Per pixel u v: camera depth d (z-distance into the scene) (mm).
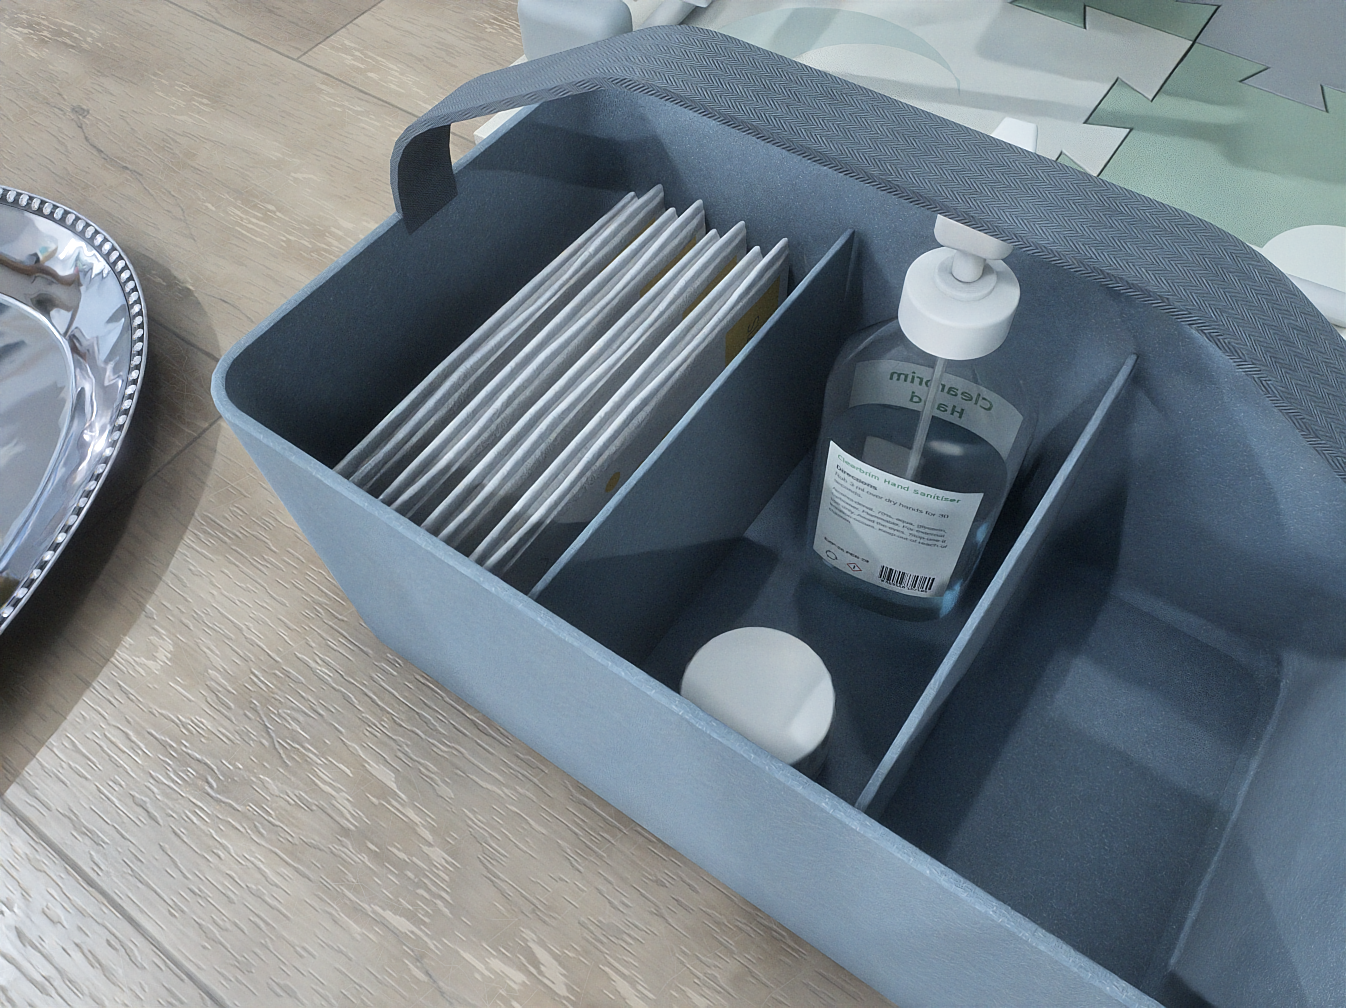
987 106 579
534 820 377
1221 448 343
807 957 349
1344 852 265
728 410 348
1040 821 368
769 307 394
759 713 353
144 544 445
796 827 251
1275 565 364
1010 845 364
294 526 448
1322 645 368
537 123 368
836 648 407
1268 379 188
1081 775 377
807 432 443
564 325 367
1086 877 357
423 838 374
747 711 354
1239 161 549
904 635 409
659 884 363
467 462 342
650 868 366
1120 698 393
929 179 208
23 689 409
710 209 408
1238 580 379
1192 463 355
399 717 399
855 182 356
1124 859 360
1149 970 340
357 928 357
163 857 372
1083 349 348
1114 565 413
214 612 426
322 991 347
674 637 411
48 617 427
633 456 354
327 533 323
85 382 484
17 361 501
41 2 678
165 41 650
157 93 620
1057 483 307
